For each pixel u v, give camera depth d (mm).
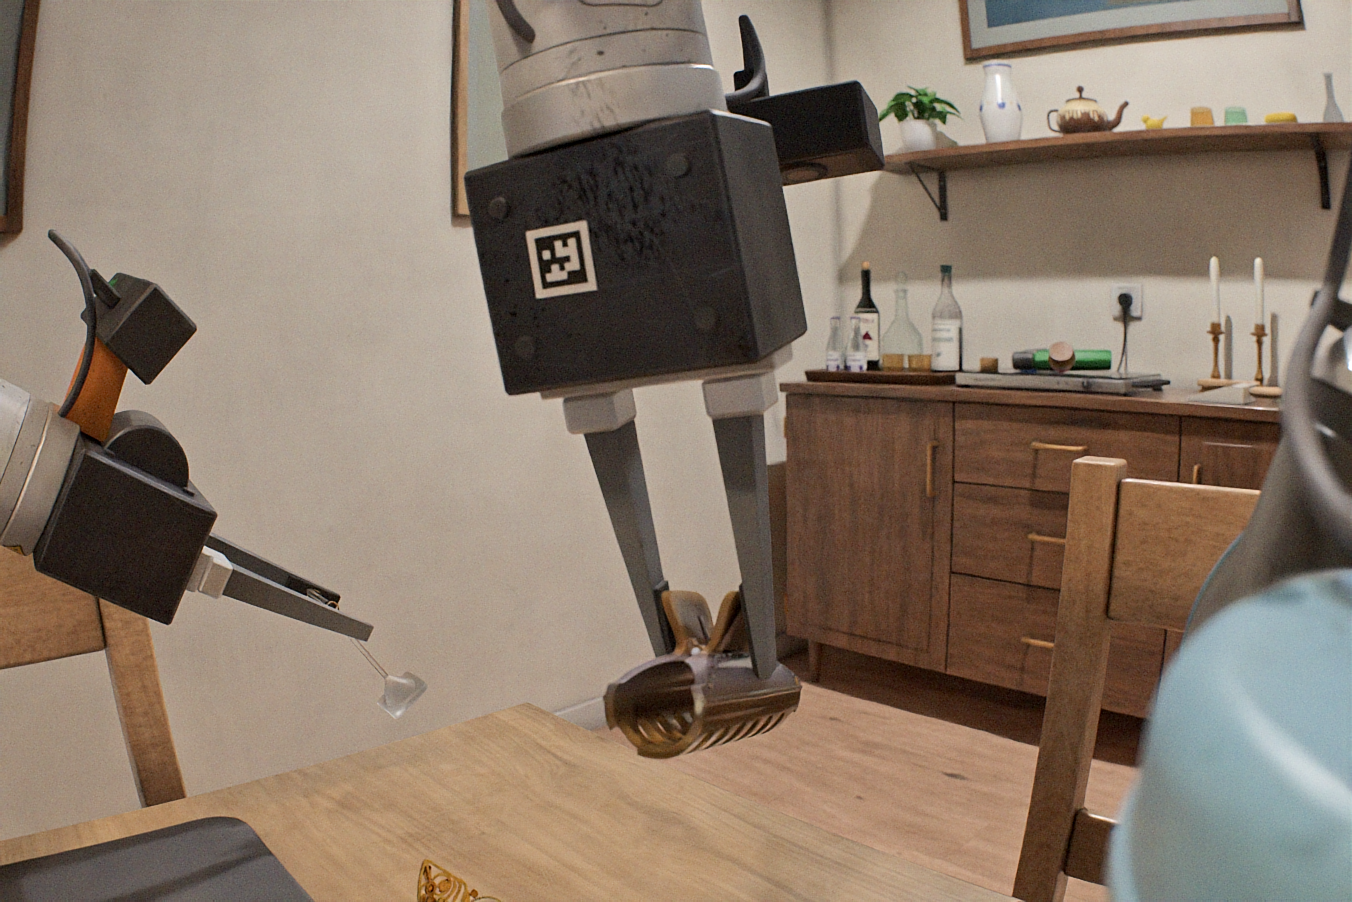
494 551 2114
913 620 2300
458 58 1900
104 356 337
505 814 446
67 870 343
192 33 1500
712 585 2617
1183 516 513
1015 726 2222
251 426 1694
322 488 1812
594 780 485
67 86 1346
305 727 1810
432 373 1967
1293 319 1900
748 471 276
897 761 2087
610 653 2379
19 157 1288
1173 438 1767
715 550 2613
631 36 234
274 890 355
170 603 354
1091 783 1874
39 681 1411
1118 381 1869
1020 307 2459
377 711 1929
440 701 2039
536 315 263
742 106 319
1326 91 1727
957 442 2159
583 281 255
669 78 239
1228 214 1984
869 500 2361
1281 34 1779
